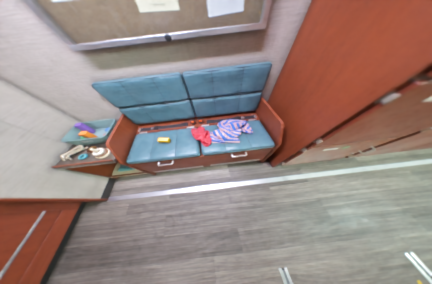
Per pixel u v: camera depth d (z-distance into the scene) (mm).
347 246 758
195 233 860
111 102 784
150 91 740
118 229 912
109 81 670
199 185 1085
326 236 796
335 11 418
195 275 727
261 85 789
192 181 1114
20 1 415
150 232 884
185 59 637
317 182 1024
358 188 969
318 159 961
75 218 964
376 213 855
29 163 661
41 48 534
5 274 605
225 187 1054
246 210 929
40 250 724
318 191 977
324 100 519
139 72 673
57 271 786
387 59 326
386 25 316
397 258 709
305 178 1053
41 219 758
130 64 631
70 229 920
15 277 630
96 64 614
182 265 759
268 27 553
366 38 357
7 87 640
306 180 1041
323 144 640
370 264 702
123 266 777
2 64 572
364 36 360
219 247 801
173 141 896
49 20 435
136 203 1025
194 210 956
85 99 792
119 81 668
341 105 459
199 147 855
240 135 887
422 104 386
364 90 385
